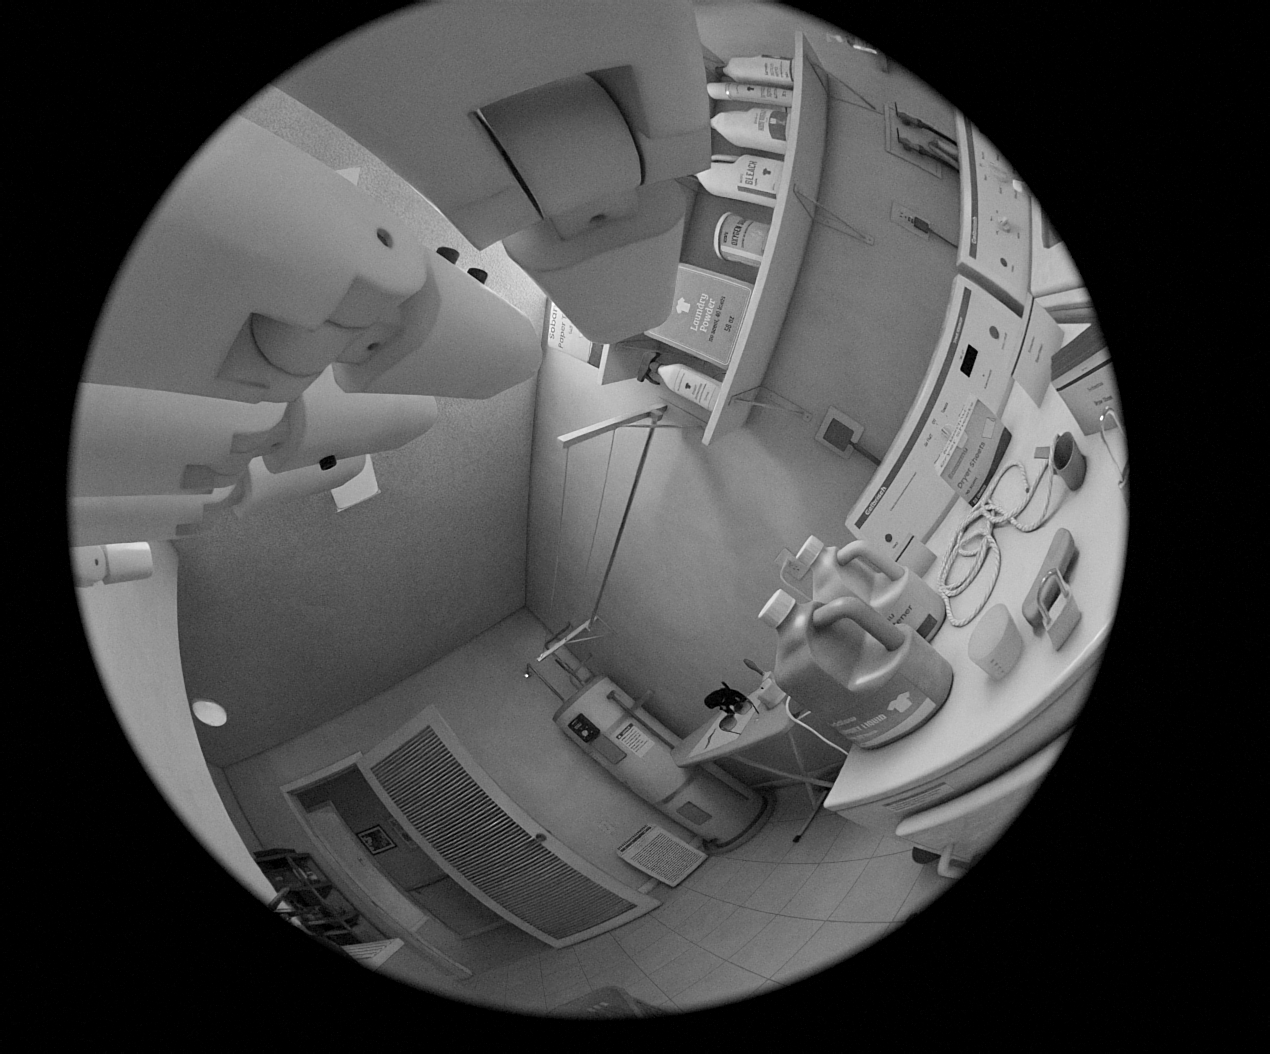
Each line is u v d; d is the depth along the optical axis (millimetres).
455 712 2003
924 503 486
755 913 369
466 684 2194
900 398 601
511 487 1886
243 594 843
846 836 523
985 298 217
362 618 1509
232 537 742
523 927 650
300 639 1199
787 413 858
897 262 441
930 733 158
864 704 240
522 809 1336
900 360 562
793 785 1302
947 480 358
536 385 1588
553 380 1491
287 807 770
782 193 410
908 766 151
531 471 1909
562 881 995
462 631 2344
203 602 640
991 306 210
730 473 1069
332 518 1124
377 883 1322
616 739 1652
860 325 606
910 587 320
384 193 578
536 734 2012
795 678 307
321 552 1143
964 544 317
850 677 264
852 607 273
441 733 1612
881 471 584
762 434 939
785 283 624
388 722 1780
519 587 2599
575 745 1994
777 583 1079
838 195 446
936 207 238
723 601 1287
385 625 1678
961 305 285
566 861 1096
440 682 2151
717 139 547
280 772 997
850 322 622
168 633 264
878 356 605
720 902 593
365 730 1661
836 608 288
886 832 140
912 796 122
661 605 1568
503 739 1933
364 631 1562
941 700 174
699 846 1369
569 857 1116
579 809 1606
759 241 528
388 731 1726
